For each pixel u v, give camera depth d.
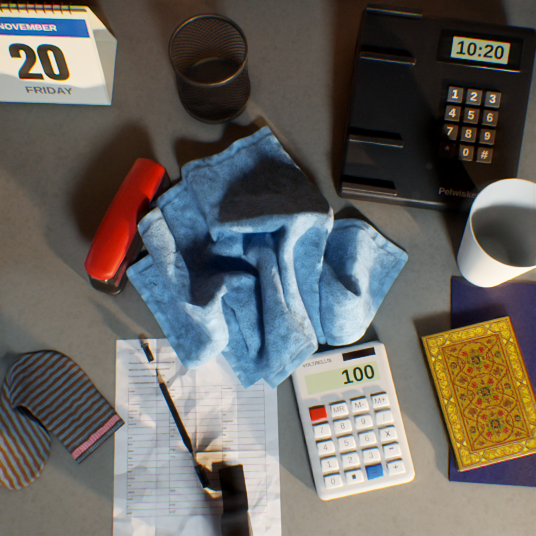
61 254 0.828
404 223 0.837
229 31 0.891
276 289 0.761
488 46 0.811
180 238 0.827
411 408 0.790
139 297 0.817
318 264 0.769
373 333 0.808
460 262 0.803
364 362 0.782
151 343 0.805
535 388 0.792
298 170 0.838
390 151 0.821
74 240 0.832
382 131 0.820
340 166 0.833
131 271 0.813
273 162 0.842
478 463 0.761
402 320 0.811
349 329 0.771
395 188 0.813
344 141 0.827
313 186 0.830
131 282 0.814
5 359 0.802
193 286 0.793
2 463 0.770
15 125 0.864
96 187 0.846
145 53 0.885
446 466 0.776
